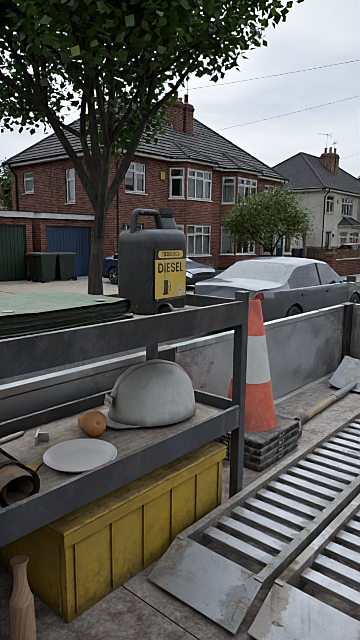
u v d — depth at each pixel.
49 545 1.025
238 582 1.065
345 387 2.516
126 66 8.966
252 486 1.448
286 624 0.974
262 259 9.240
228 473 1.672
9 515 0.843
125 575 1.135
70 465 1.063
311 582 1.084
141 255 1.249
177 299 1.354
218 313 1.241
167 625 1.015
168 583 1.110
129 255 1.271
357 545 1.210
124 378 1.309
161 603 1.075
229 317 1.281
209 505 1.369
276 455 1.759
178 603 1.076
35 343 0.840
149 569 1.185
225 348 2.044
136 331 1.024
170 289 1.322
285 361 2.469
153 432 1.265
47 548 1.033
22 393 1.323
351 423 2.004
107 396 1.314
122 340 0.997
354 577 1.093
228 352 2.065
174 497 1.241
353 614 1.050
